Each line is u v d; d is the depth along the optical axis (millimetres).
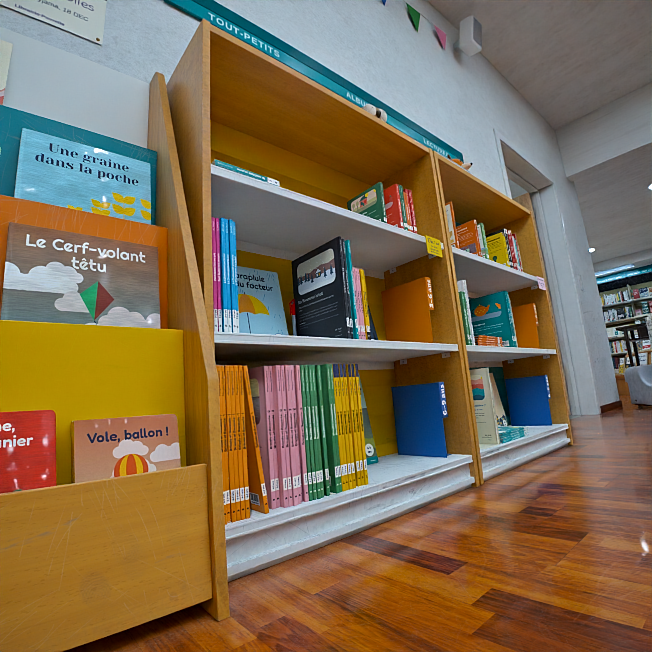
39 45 860
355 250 1318
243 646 491
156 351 671
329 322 1055
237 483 741
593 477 1176
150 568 524
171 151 852
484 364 1960
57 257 659
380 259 1425
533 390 1891
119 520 512
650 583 537
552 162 3588
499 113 2897
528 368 1982
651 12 2572
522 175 3264
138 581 511
